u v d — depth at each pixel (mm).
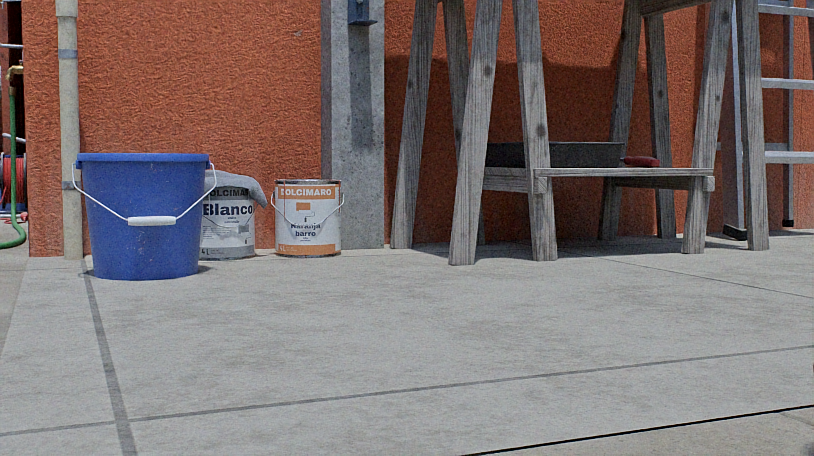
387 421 796
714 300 1492
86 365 1005
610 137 2568
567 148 2100
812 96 3029
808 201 3059
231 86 2239
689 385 929
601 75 2680
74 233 2028
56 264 1950
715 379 955
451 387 916
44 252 2094
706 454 713
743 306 1432
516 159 2158
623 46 2547
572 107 2647
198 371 979
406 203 2314
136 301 1454
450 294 1545
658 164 2226
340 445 729
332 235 2123
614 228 2584
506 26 2538
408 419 803
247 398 870
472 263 1979
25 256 2104
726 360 1045
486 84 1958
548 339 1162
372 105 2288
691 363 1029
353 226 2293
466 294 1545
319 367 1001
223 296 1510
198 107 2210
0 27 3897
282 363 1020
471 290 1593
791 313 1369
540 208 2038
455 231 1956
